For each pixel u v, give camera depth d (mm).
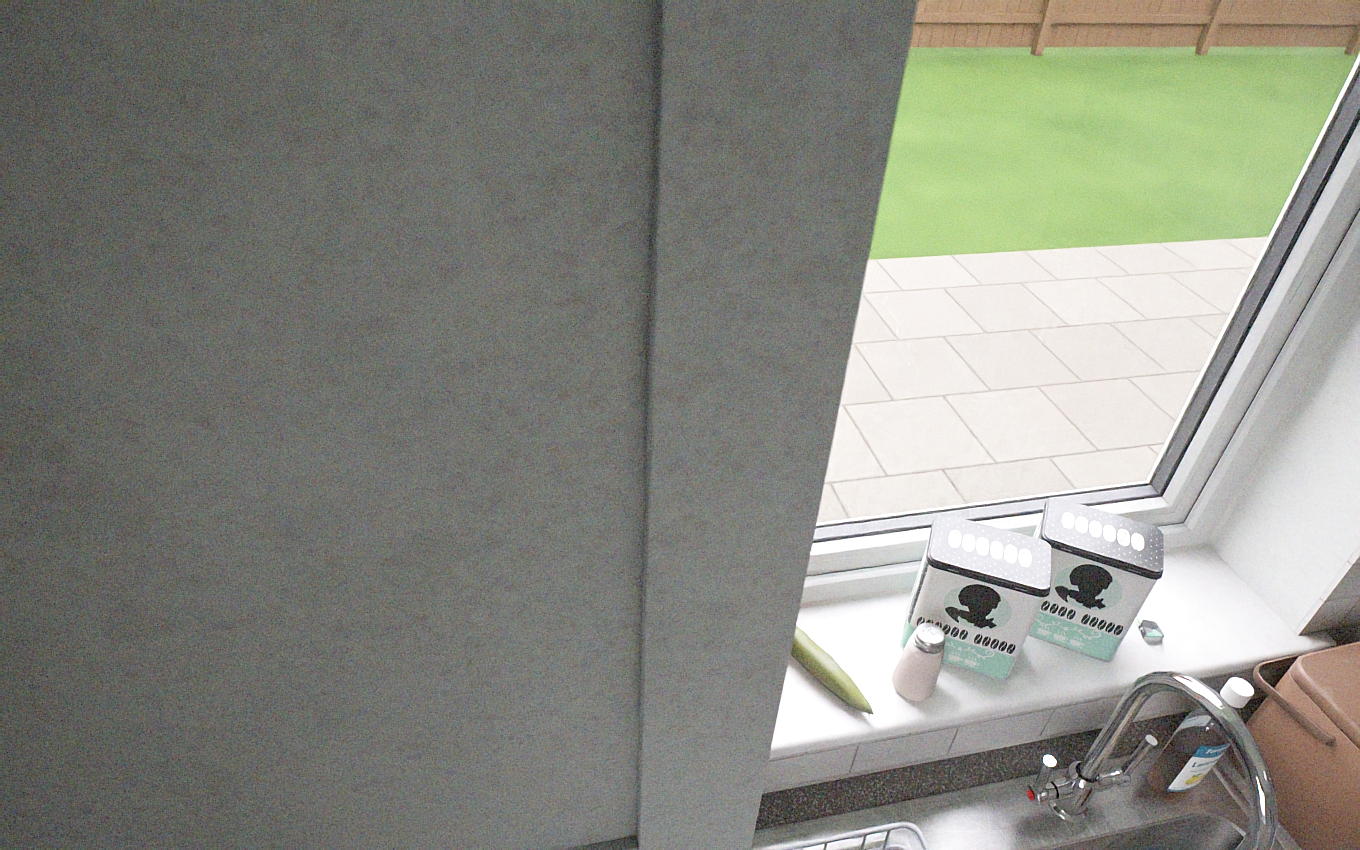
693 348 275
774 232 255
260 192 224
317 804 401
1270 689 1117
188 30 198
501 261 251
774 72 226
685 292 262
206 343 247
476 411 282
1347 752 1027
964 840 1101
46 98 201
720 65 222
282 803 394
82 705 328
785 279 266
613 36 219
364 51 209
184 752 357
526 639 358
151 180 217
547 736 405
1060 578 1116
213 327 245
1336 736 1039
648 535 325
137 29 196
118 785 362
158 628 311
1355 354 1085
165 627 312
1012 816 1130
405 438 283
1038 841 1103
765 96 229
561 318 267
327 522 298
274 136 217
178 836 393
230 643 324
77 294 231
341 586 318
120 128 208
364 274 245
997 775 1180
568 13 214
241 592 309
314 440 276
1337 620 1206
